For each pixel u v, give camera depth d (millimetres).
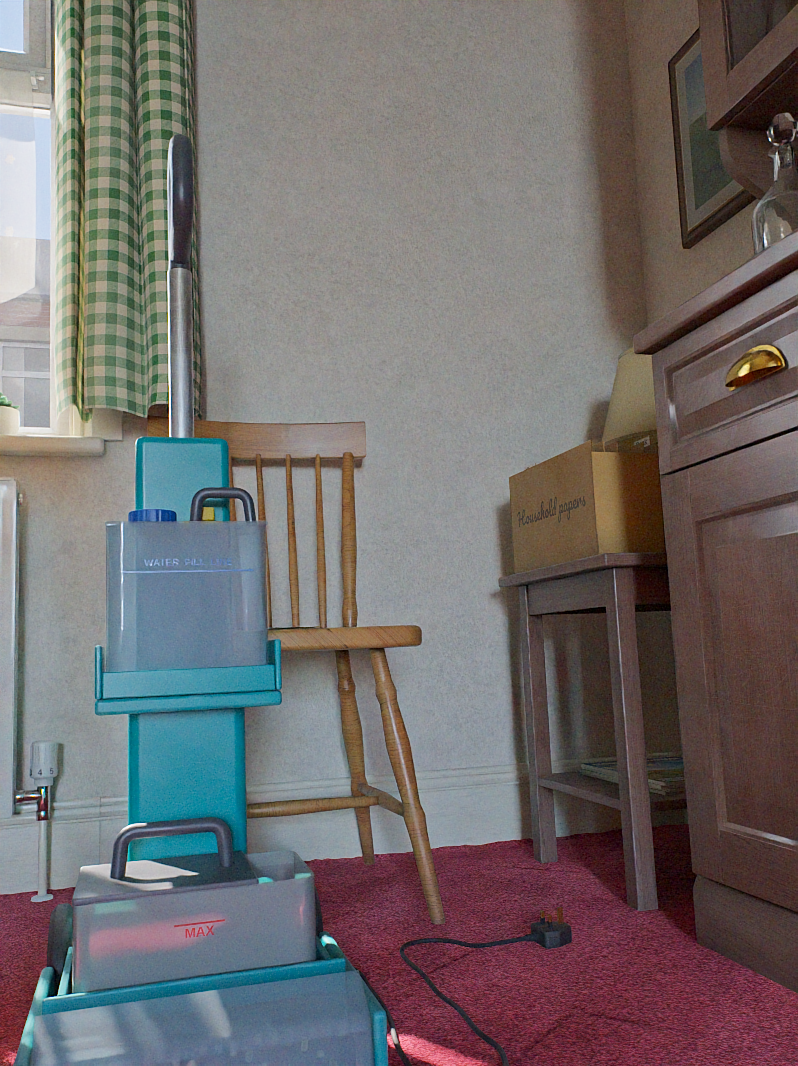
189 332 1242
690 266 2064
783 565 1095
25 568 1787
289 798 1841
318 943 1009
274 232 2012
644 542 1573
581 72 2279
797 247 1037
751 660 1152
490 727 1995
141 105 1794
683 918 1387
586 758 2044
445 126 2159
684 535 1287
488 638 2021
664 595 1519
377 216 2083
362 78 2118
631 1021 1020
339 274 2040
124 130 1767
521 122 2215
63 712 1771
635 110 2287
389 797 1577
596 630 2093
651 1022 1015
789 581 1085
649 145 2226
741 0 1477
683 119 2058
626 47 2325
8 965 1303
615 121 2287
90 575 1817
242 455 1859
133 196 1784
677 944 1270
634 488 1581
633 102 2297
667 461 1327
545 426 2126
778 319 1112
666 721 2109
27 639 1771
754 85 1342
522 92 2227
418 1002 1097
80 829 1734
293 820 1839
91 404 1692
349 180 2076
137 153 1823
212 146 2000
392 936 1354
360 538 1973
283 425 1889
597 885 1592
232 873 981
